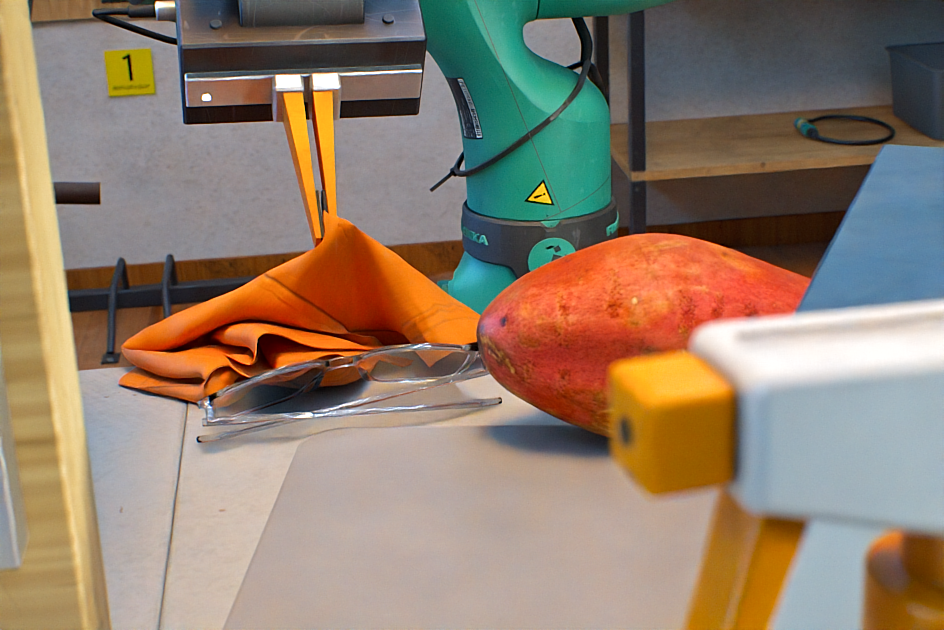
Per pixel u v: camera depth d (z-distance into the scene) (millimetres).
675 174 3296
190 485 722
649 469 231
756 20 3663
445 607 608
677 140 3500
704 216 3803
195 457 750
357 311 856
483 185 1223
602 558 638
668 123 3645
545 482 702
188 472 735
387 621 600
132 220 3655
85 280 3678
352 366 793
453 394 806
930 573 255
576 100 1197
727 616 245
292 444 758
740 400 231
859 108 3698
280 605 615
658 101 3699
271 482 722
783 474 232
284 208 3685
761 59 3694
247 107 903
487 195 1222
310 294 835
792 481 233
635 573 625
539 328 705
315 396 811
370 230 3724
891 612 256
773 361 231
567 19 3615
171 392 813
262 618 606
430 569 635
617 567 630
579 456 725
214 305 841
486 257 1234
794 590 428
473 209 1243
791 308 715
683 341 700
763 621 246
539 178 1201
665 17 3638
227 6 881
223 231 3687
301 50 875
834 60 3714
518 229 1213
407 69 894
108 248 3670
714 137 3510
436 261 3756
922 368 234
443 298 830
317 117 867
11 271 412
